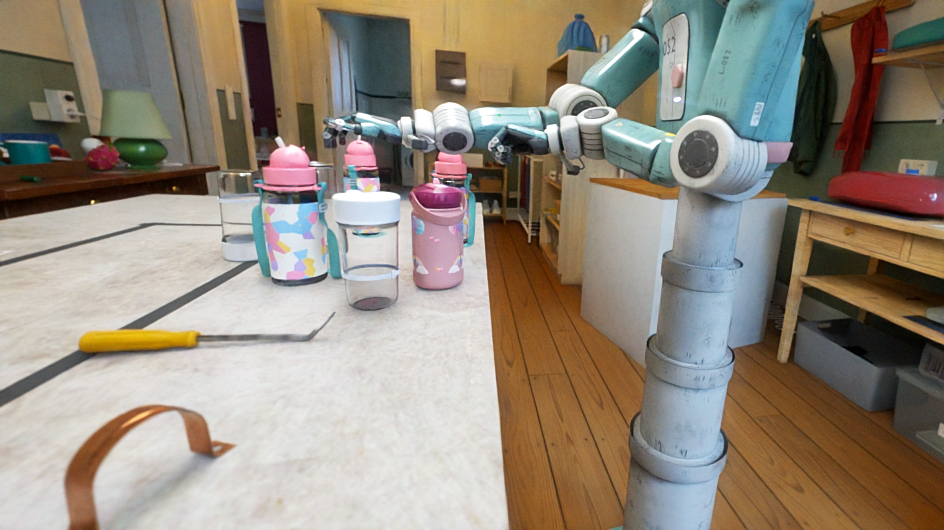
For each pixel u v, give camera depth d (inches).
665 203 70.08
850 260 92.13
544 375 73.03
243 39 300.21
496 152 24.81
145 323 19.05
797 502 49.40
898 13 82.07
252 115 310.39
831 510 48.61
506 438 57.19
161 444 12.22
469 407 14.62
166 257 27.85
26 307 20.02
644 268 75.55
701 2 19.55
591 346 84.30
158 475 11.19
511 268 129.98
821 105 94.71
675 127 23.16
